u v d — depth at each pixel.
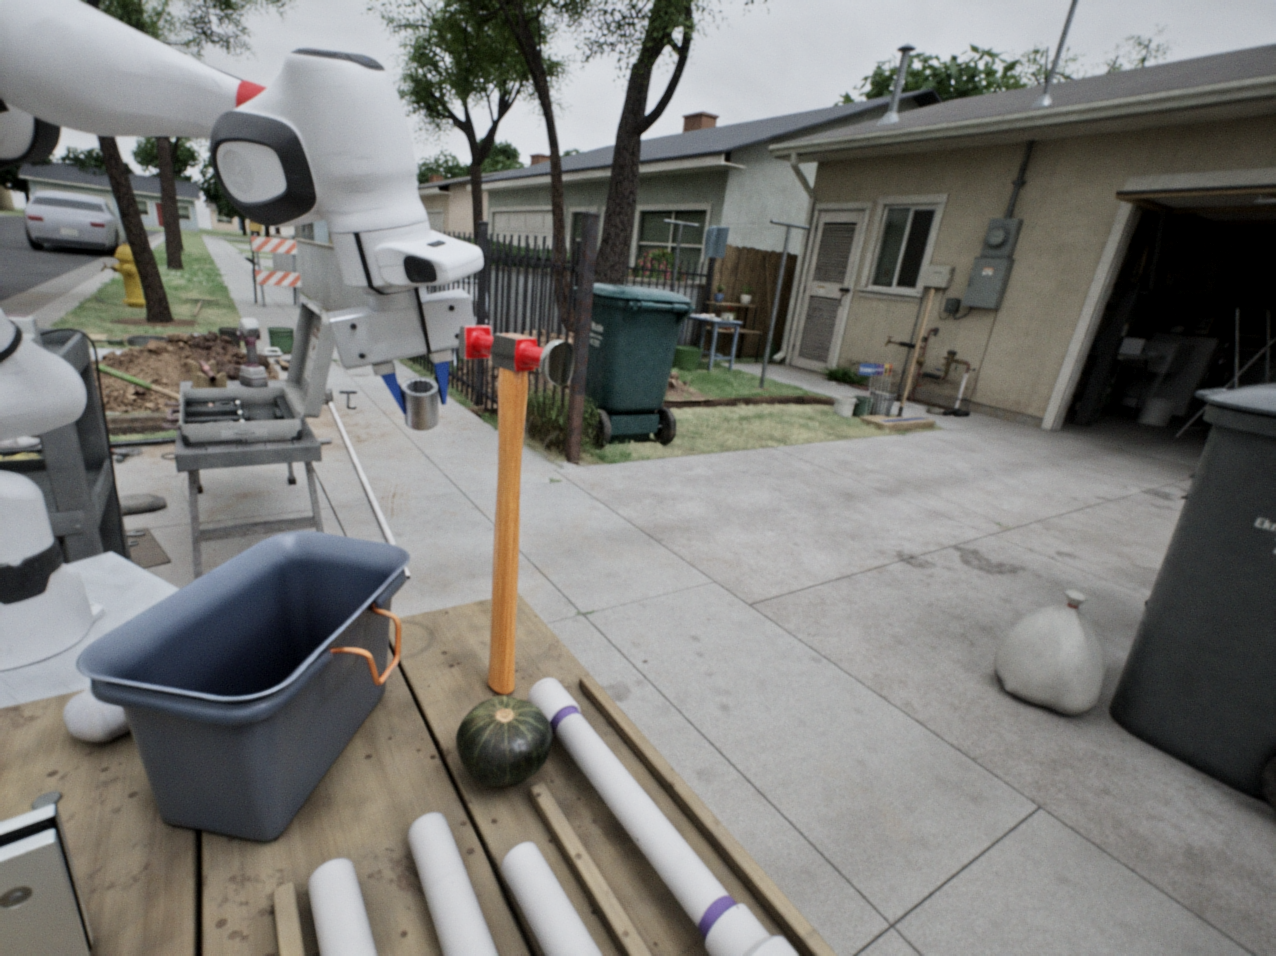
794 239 11.451
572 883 0.410
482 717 0.467
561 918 0.361
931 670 2.022
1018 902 1.270
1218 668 1.621
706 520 3.056
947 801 1.503
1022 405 6.310
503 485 0.509
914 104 11.896
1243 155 4.851
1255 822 1.547
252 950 0.354
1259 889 1.367
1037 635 1.855
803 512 3.293
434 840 0.401
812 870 1.290
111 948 0.350
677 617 2.182
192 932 0.361
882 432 5.270
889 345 7.476
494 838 0.436
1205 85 4.581
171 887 0.383
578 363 3.448
